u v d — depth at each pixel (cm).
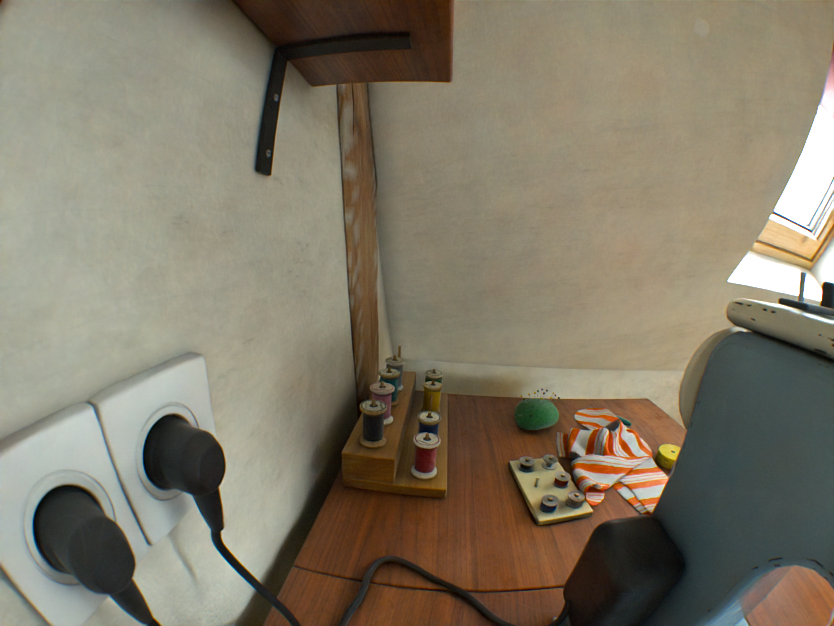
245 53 16.1
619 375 96.4
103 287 9.9
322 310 37.9
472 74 39.6
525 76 38.5
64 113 6.0
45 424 6.2
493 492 35.3
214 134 15.7
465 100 42.9
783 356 9.0
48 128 5.5
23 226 5.5
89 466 7.7
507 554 25.5
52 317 7.3
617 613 11.6
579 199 52.9
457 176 53.4
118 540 6.2
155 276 13.0
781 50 17.6
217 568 15.8
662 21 25.8
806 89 19.2
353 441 36.9
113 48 7.0
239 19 14.2
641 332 79.6
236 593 17.1
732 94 29.3
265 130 20.3
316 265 35.0
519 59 36.6
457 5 31.8
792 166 32.2
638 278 64.8
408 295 78.8
